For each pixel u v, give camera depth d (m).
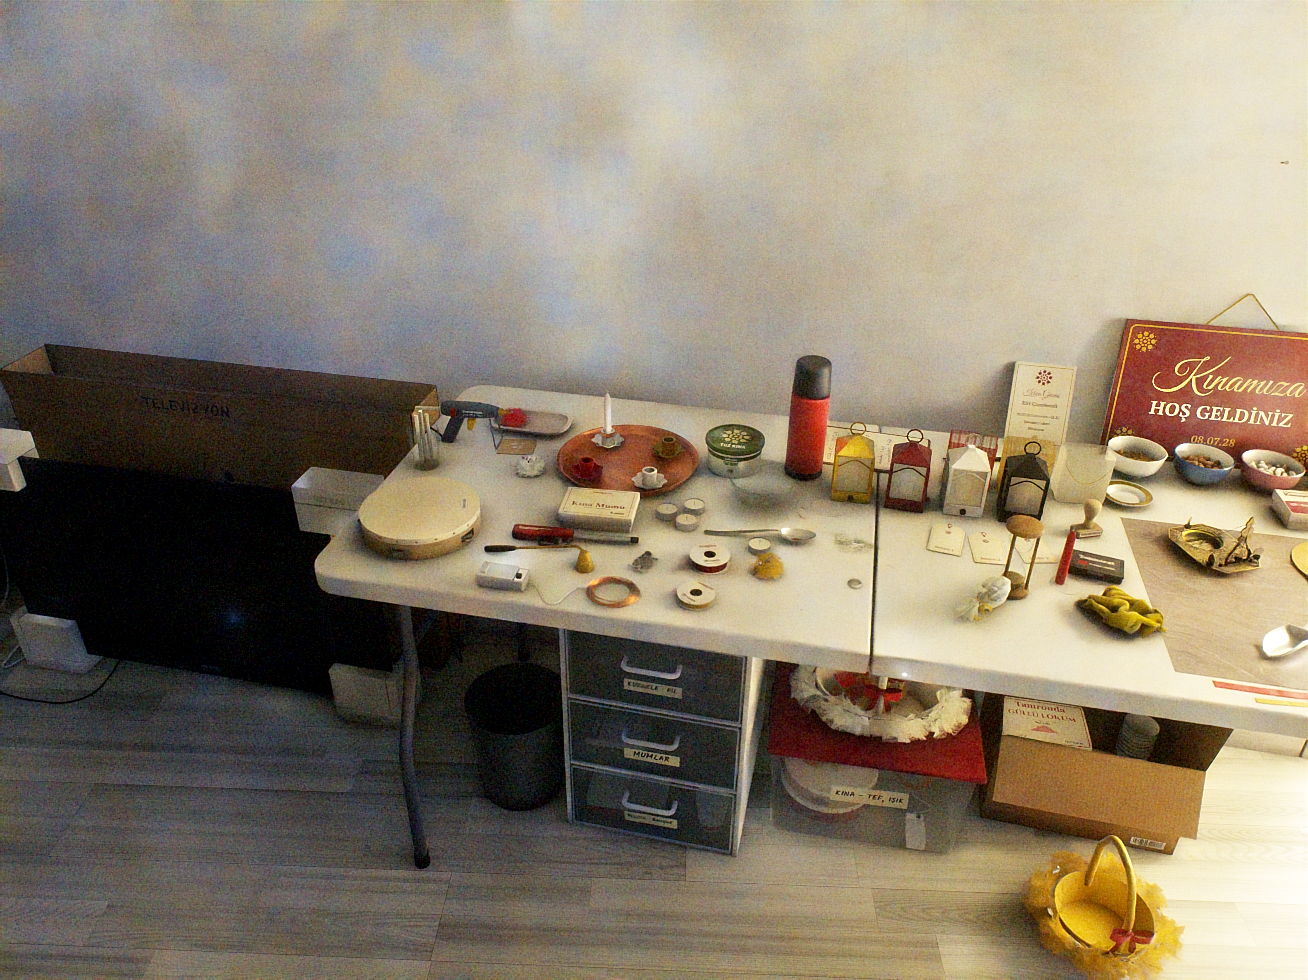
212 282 2.271
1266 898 1.944
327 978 1.785
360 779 2.185
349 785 2.170
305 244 2.171
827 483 1.850
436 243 2.102
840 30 1.735
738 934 1.867
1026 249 1.850
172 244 2.244
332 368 2.318
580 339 2.142
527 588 1.563
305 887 1.947
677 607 1.525
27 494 2.237
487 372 2.233
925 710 1.925
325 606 2.211
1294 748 2.255
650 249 2.007
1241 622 1.504
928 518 1.749
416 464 1.899
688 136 1.880
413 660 1.806
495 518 1.737
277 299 2.256
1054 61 1.688
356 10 1.897
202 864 1.991
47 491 2.219
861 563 1.630
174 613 2.329
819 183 1.872
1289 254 1.759
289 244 2.179
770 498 1.803
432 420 2.251
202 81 2.035
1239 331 1.826
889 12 1.705
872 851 2.032
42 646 2.447
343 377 2.295
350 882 1.958
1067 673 1.403
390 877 1.969
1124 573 1.612
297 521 2.103
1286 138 1.671
